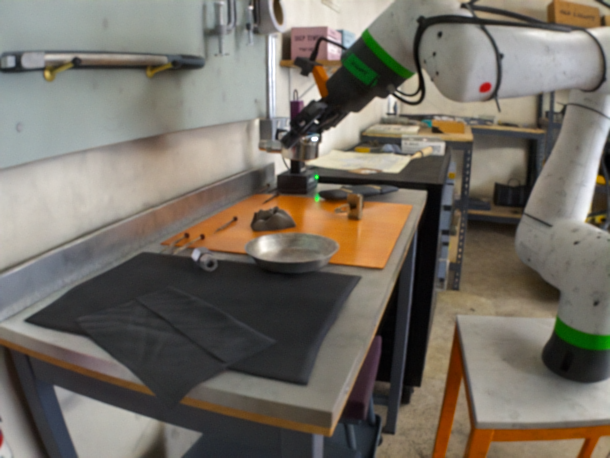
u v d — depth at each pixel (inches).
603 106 30.54
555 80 22.25
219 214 41.41
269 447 18.40
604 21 119.41
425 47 22.76
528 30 21.67
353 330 21.85
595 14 119.71
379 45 25.59
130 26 28.25
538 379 29.29
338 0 78.26
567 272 28.99
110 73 27.36
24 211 23.89
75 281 27.08
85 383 20.93
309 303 24.21
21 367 22.27
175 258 30.74
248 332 21.07
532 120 153.79
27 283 23.32
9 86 20.10
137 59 27.81
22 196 23.63
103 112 27.38
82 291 25.30
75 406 28.67
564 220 31.80
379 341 54.14
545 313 93.94
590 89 23.81
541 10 140.07
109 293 25.30
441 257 83.56
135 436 35.42
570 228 30.49
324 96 29.84
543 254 31.70
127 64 27.33
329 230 36.72
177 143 38.10
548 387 28.27
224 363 18.80
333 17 76.67
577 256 28.29
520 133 134.94
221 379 17.99
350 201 40.39
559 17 124.21
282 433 17.67
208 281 27.21
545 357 31.01
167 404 17.18
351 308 24.07
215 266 28.45
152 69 30.82
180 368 18.46
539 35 21.52
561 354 29.51
